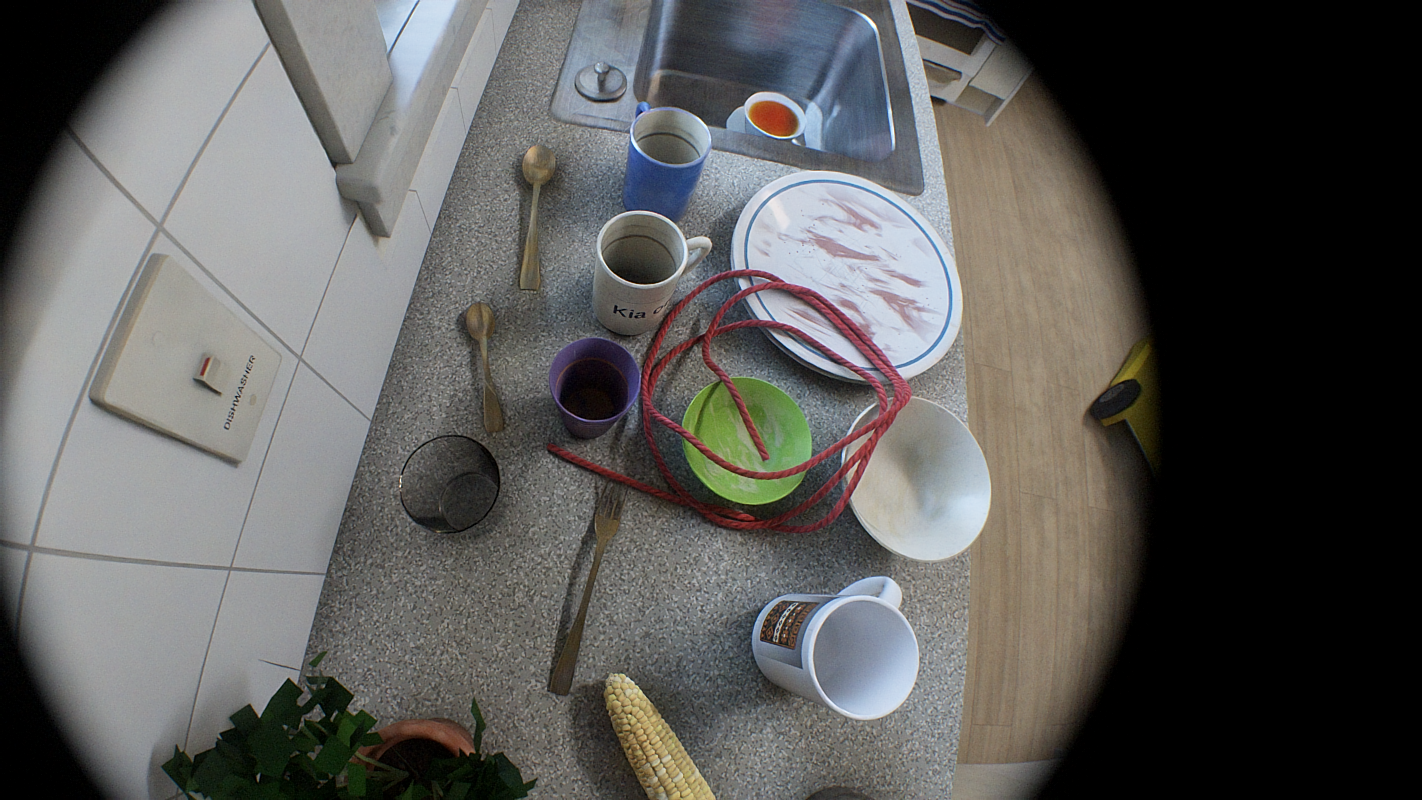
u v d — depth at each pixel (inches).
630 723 15.59
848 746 16.79
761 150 23.79
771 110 31.45
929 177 24.01
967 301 63.48
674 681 17.37
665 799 14.86
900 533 18.14
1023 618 52.18
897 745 16.79
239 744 9.66
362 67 12.92
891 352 20.10
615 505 18.87
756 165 23.70
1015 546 54.50
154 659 9.92
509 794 10.88
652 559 18.51
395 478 19.11
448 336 20.78
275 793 9.21
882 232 22.03
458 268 21.68
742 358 20.82
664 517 18.94
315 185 12.90
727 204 22.97
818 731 16.94
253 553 13.33
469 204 22.62
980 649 51.24
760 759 16.67
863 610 15.18
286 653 15.92
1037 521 55.37
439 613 17.81
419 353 20.54
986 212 68.06
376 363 19.15
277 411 13.39
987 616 52.26
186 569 10.72
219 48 8.41
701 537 18.77
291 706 10.62
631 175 20.45
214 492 11.35
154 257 8.27
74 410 7.33
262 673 14.56
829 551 18.72
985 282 64.49
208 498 11.16
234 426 11.19
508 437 19.65
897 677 13.77
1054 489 56.53
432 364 20.42
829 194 22.22
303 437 14.97
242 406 11.35
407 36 15.44
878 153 25.88
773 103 31.64
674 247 18.64
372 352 18.62
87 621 8.02
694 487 19.28
